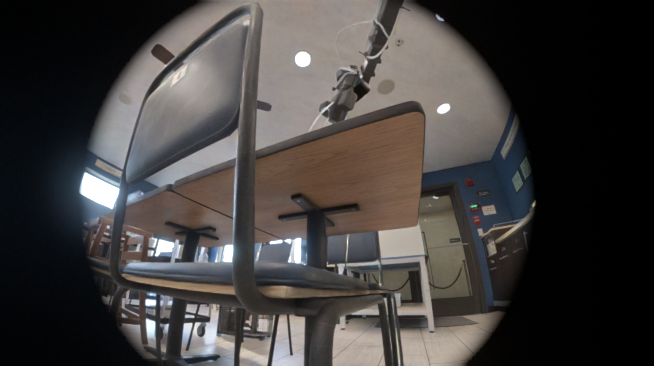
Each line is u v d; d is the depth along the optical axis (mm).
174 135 263
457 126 2501
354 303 224
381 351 1292
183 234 1131
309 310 205
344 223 918
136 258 1226
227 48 257
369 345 1468
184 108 269
